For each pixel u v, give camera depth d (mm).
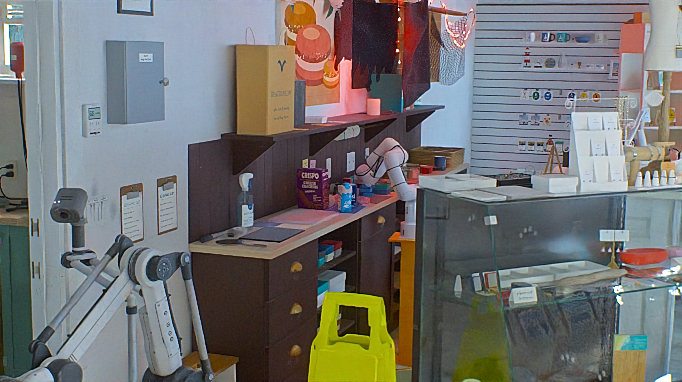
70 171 3253
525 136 8953
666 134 3501
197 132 4104
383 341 3079
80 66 3270
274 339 4077
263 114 4262
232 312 4054
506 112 9004
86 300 3419
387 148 5097
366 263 5211
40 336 1607
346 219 4790
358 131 5565
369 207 5137
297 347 4287
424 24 5815
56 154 3206
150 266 1700
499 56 8943
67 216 2047
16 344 4705
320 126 4831
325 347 3036
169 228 3922
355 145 6013
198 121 4106
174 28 3870
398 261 6316
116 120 3453
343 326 5019
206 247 4058
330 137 5243
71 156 3253
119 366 3648
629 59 5874
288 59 4448
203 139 4158
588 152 3094
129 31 3567
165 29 3806
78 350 1630
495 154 9073
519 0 8812
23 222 4560
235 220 4489
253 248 4015
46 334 1611
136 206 3679
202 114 4135
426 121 7583
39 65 3183
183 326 4096
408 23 5637
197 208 4135
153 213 3809
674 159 5900
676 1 3375
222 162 4328
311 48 5162
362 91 6090
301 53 5037
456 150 7331
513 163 9025
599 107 8704
